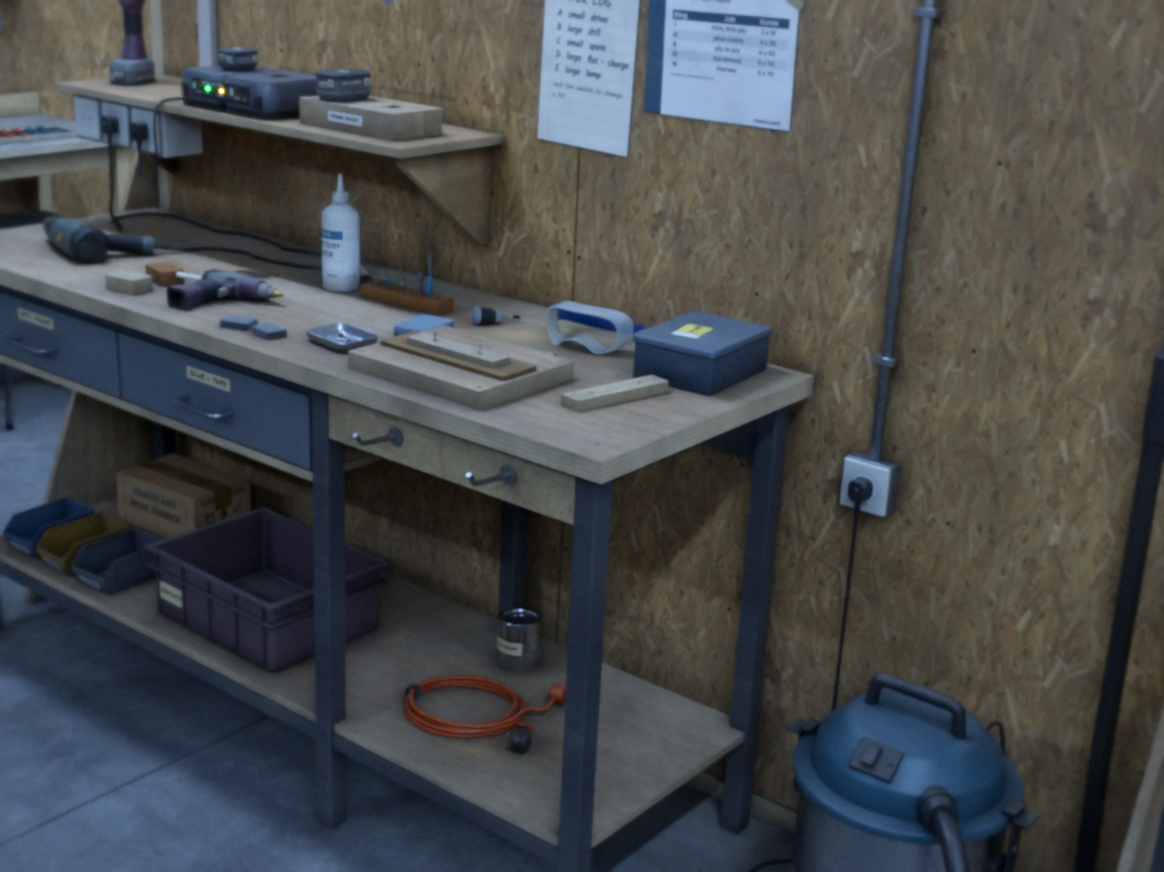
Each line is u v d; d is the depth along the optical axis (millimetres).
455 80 2986
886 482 2549
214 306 2854
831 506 2678
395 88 3091
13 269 3040
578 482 2262
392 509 3402
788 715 2848
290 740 3144
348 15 3124
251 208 3457
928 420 2520
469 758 2704
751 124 2593
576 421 2339
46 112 5048
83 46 5094
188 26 3442
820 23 2471
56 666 3387
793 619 2788
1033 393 2395
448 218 3085
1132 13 2167
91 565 3308
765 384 2559
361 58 3130
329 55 3186
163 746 3100
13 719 3171
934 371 2492
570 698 2380
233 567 3299
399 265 3205
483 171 2964
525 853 2816
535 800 2590
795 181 2569
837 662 2674
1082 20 2212
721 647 2909
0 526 4077
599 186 2828
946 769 2260
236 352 2645
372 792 2980
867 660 2708
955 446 2501
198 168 3540
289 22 3236
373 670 2986
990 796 2284
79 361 3019
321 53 3199
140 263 3133
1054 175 2292
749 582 2738
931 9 2323
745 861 2824
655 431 2313
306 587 3286
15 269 3041
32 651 3445
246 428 2737
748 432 2674
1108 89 2212
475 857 2798
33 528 3477
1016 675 2531
